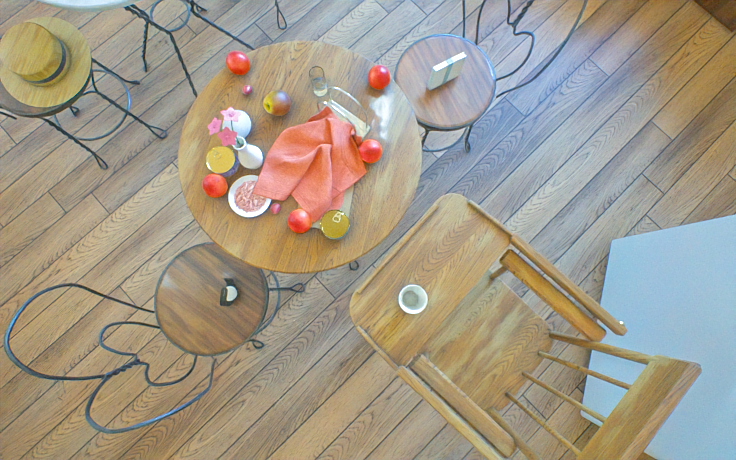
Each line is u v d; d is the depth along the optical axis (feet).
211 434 5.096
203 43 5.981
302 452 5.071
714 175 5.721
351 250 3.044
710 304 3.599
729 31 6.097
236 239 3.049
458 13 6.103
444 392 2.916
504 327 3.540
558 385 5.233
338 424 5.130
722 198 5.667
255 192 3.061
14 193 5.581
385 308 2.946
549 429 2.696
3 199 5.566
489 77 4.301
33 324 5.296
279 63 3.290
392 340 2.911
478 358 3.495
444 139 5.771
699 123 5.848
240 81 3.261
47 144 5.702
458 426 2.783
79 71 4.251
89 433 5.084
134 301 5.357
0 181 5.607
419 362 2.949
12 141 5.704
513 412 5.174
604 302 5.183
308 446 5.084
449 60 3.912
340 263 3.027
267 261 3.024
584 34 6.066
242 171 3.137
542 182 5.680
